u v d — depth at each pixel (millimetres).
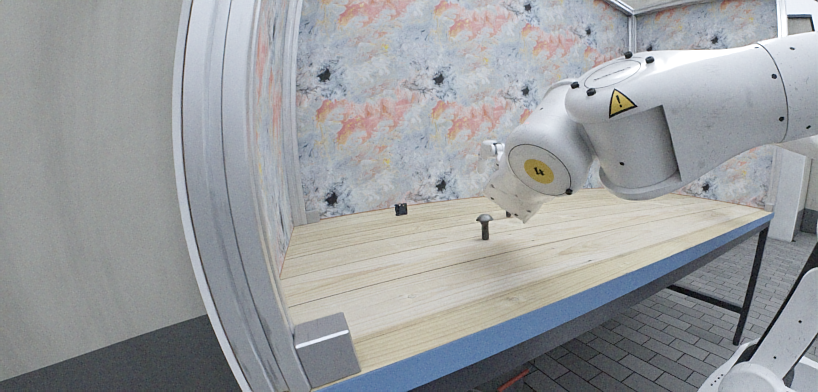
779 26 902
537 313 300
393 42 751
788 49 141
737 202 1336
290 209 657
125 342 407
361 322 256
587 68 1331
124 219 373
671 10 1253
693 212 958
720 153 195
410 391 232
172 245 541
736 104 164
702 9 1141
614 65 198
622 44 1442
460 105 987
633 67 183
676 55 175
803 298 491
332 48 634
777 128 170
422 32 798
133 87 273
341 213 821
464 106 998
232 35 77
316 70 629
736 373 596
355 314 269
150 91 331
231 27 75
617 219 761
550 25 1114
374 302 295
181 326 599
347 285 334
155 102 361
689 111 171
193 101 76
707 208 1088
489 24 941
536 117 232
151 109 358
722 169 1348
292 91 581
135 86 278
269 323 138
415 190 975
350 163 797
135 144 348
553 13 1101
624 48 1462
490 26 947
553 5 1085
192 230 95
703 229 696
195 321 642
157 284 511
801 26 2885
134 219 406
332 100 696
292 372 153
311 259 427
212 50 76
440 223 683
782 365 542
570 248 499
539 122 226
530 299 317
